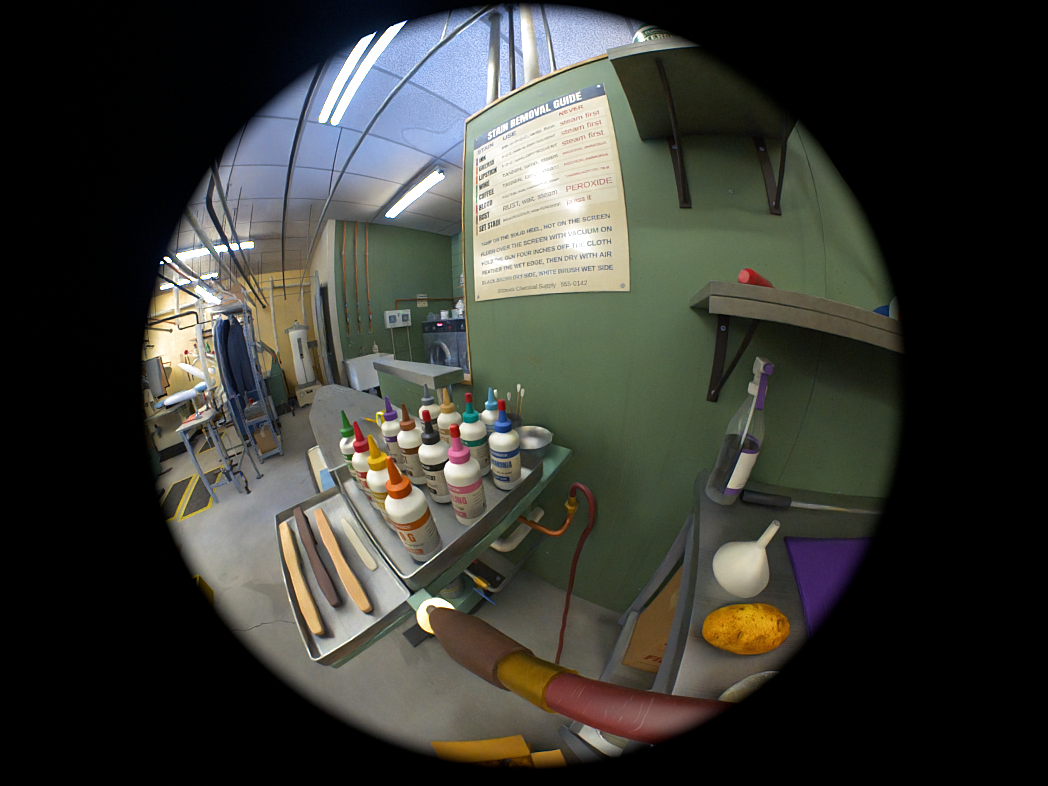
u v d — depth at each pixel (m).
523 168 0.449
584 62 0.222
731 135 0.171
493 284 0.611
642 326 0.428
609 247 0.413
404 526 0.221
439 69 0.481
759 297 0.143
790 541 0.170
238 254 1.461
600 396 0.526
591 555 0.679
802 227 0.168
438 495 0.359
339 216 1.918
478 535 0.292
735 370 0.335
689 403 0.407
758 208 0.213
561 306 0.521
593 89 0.263
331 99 0.315
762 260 0.246
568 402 0.581
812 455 0.242
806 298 0.110
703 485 0.369
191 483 0.762
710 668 0.078
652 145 0.277
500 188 0.504
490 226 0.561
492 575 0.927
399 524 0.220
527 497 0.400
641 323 0.428
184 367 0.611
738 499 0.305
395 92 0.322
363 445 0.309
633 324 0.438
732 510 0.287
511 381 0.672
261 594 0.428
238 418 1.607
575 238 0.447
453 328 2.714
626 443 0.515
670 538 0.490
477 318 0.685
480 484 0.314
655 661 0.288
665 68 0.093
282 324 3.118
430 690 0.352
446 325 2.780
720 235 0.281
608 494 0.579
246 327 1.279
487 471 0.450
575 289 0.486
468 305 0.693
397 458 0.438
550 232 0.474
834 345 0.186
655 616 0.381
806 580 0.100
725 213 0.258
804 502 0.211
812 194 0.123
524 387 0.650
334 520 0.307
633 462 0.515
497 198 0.520
